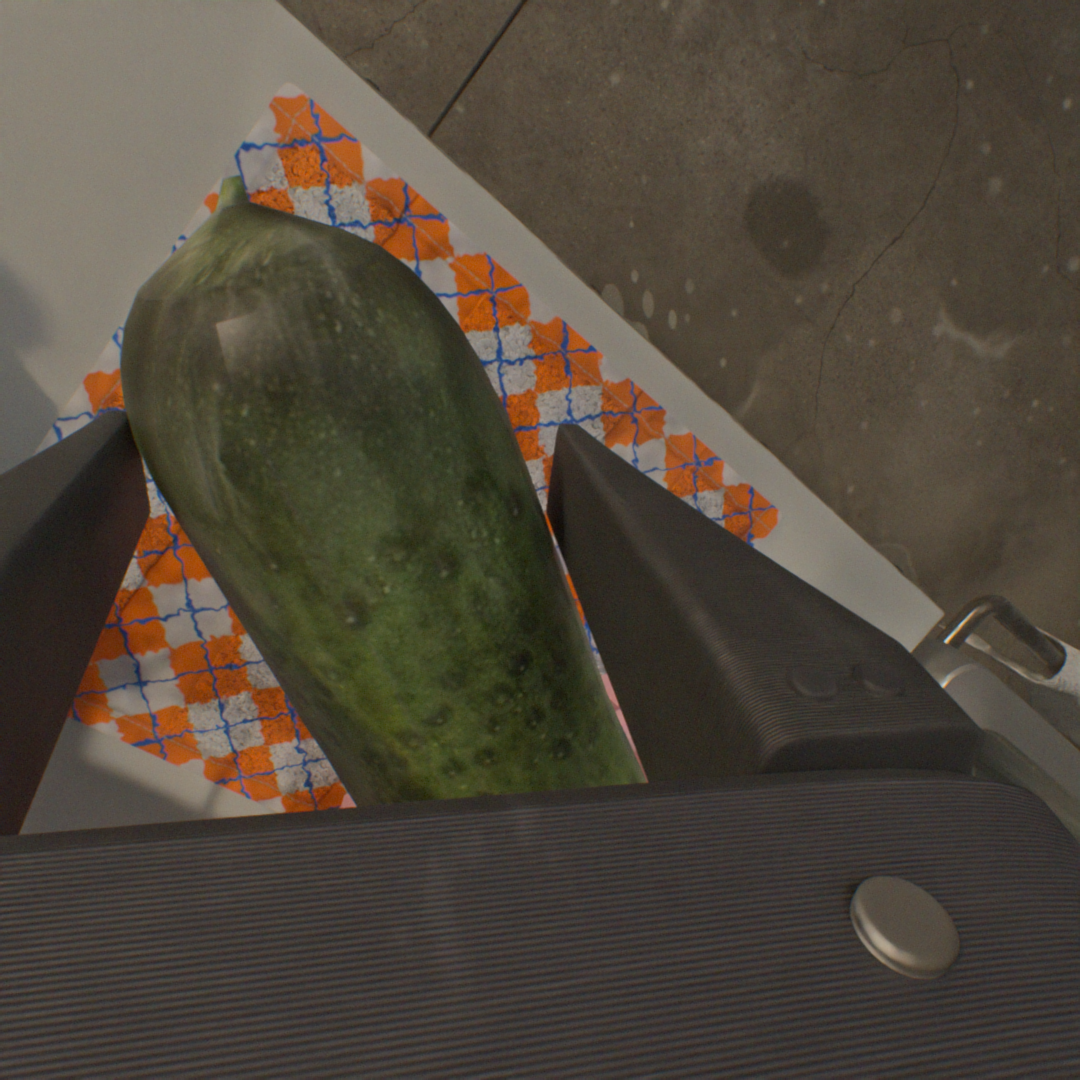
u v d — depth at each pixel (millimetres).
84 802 325
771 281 1155
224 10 246
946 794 53
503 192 1026
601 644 105
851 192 1139
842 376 1236
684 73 1030
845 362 1229
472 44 961
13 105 242
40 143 247
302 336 88
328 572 99
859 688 69
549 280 298
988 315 1262
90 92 245
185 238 262
